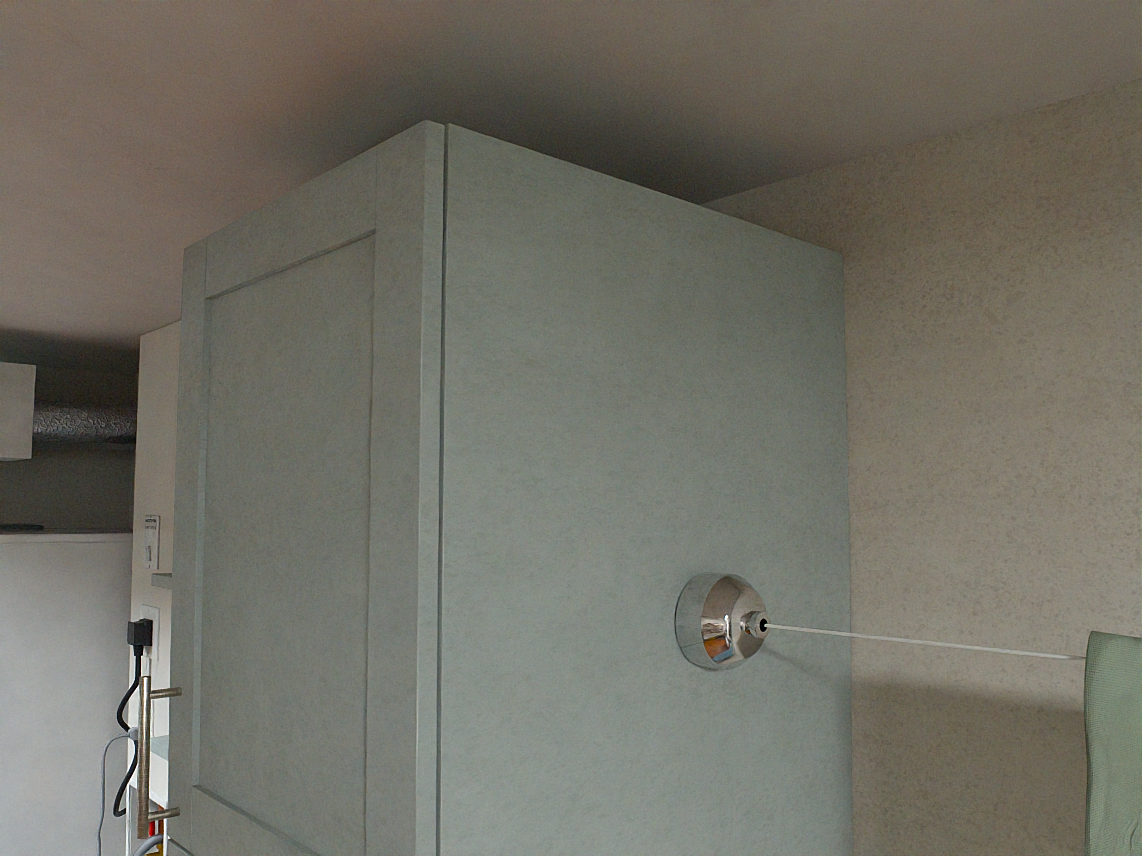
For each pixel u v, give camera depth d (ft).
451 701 2.288
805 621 3.314
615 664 2.671
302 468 2.772
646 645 2.760
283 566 2.830
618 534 2.708
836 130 3.334
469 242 2.405
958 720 3.195
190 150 3.520
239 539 3.071
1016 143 3.155
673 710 2.824
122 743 7.395
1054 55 2.740
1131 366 2.858
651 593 2.787
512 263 2.498
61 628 7.147
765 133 3.368
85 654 7.253
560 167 2.636
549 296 2.580
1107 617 2.868
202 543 3.286
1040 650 3.010
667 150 3.539
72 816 7.107
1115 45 2.668
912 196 3.429
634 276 2.816
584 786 2.565
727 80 2.944
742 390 3.141
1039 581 3.026
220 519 3.193
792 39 2.675
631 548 2.741
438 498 2.305
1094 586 2.901
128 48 2.712
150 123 3.261
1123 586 2.840
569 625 2.561
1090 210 2.969
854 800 3.463
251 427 3.049
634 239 2.825
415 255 2.339
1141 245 2.852
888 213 3.498
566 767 2.525
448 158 2.376
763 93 3.036
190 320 3.428
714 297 3.069
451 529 2.318
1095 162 2.963
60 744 7.087
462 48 2.738
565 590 2.559
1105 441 2.902
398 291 2.388
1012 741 3.057
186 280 3.482
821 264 3.515
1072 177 3.014
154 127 3.297
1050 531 3.010
